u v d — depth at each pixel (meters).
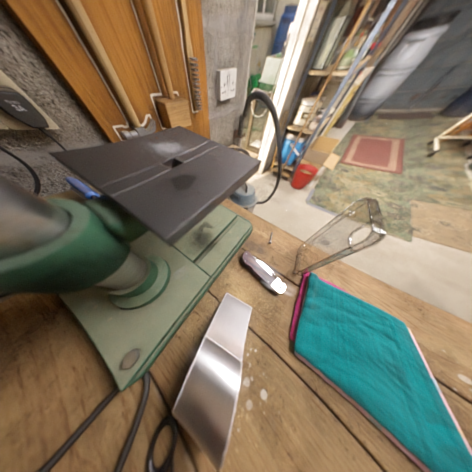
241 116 0.902
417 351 0.223
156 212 0.106
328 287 0.254
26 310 0.226
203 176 0.139
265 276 0.256
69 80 0.373
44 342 0.206
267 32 3.862
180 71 0.528
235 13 0.650
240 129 0.958
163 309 0.200
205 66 0.593
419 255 1.382
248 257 0.277
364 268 1.260
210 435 0.130
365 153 2.608
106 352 0.175
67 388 0.185
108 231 0.119
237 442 0.168
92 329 0.186
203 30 0.571
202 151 0.171
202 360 0.149
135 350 0.171
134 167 0.139
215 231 0.290
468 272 1.317
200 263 0.245
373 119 3.627
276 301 0.245
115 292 0.173
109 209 0.122
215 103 0.741
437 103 3.708
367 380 0.193
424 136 2.942
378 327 0.226
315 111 1.777
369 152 2.629
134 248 0.254
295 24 1.197
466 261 1.377
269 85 1.582
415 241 1.477
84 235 0.099
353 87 1.921
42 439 0.171
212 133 0.824
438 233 1.543
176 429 0.166
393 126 3.315
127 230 0.123
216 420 0.131
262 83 1.607
